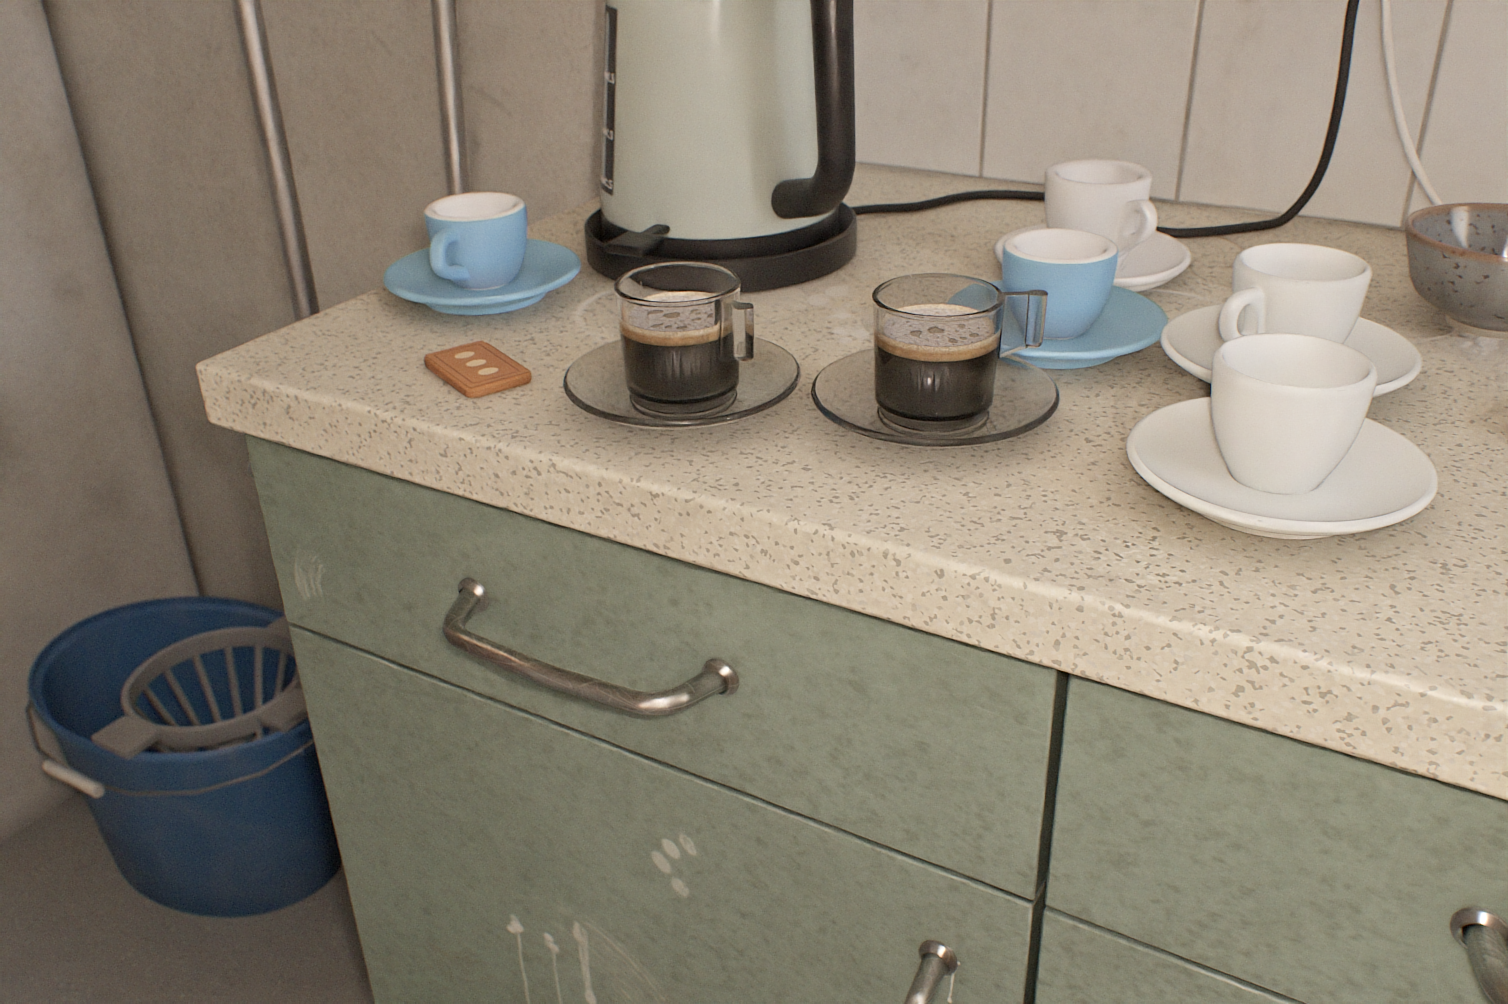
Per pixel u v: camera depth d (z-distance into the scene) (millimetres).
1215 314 720
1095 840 582
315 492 766
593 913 804
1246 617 494
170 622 1719
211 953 1537
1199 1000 591
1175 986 594
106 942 1555
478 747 791
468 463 657
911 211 963
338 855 1640
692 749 693
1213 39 912
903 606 555
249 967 1517
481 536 707
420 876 890
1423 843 502
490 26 1225
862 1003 711
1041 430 639
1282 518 530
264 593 1832
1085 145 988
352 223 1430
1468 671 462
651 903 770
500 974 891
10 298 1556
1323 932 542
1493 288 693
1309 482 548
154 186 1575
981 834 615
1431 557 529
